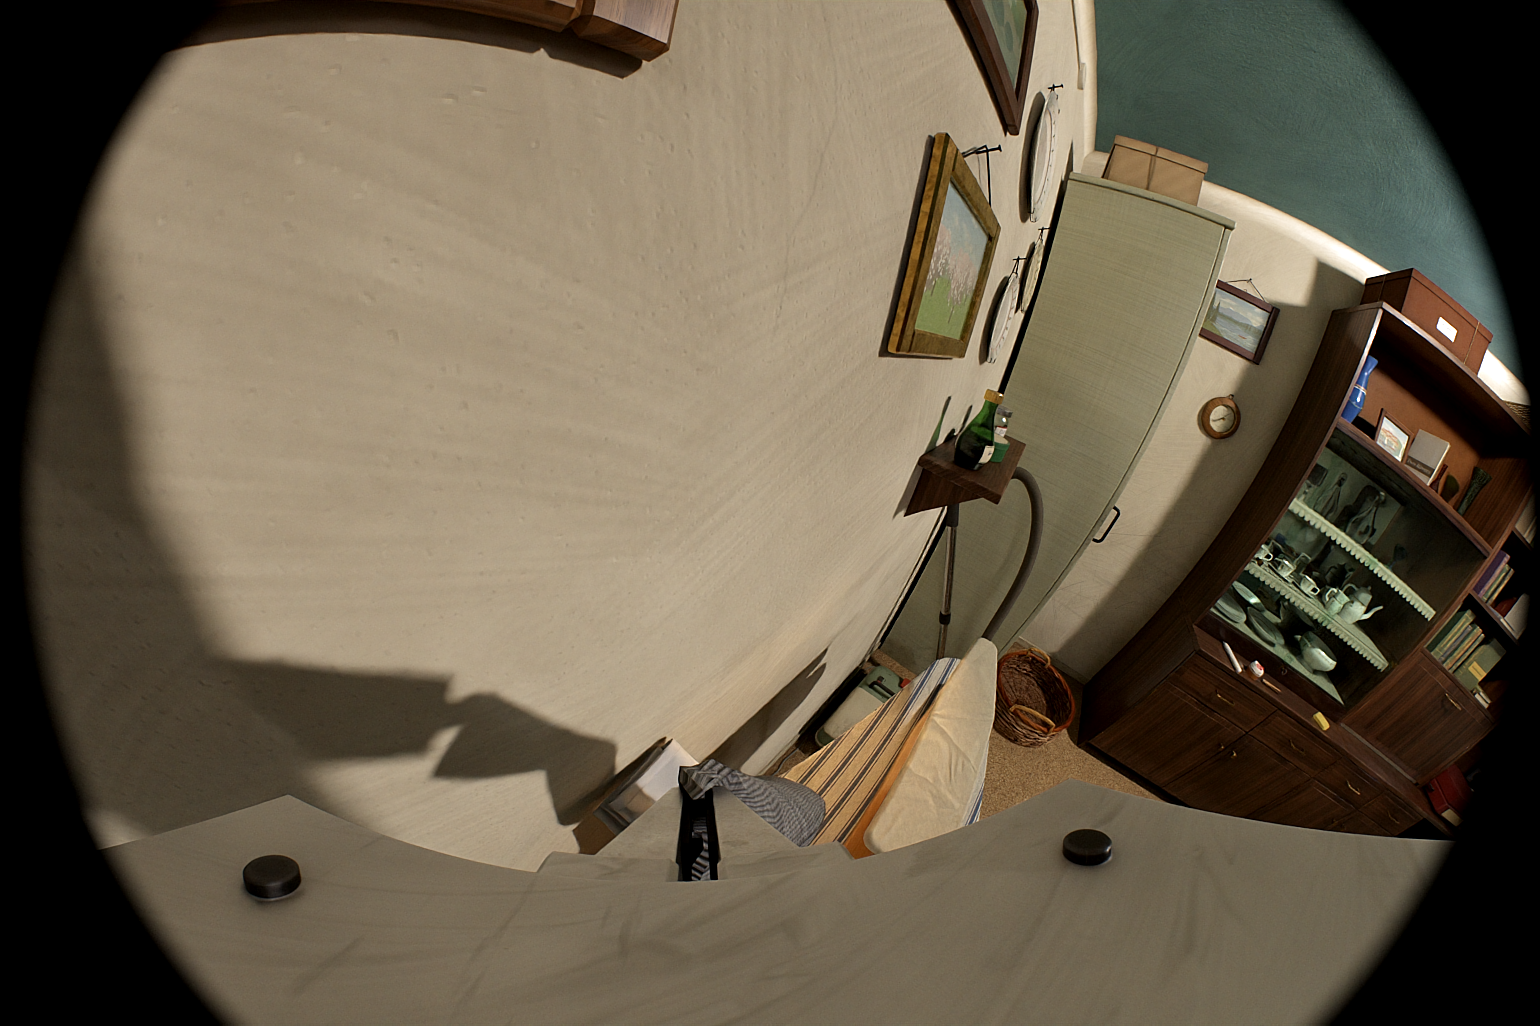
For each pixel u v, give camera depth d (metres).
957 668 0.492
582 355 0.127
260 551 0.055
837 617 0.672
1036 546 0.893
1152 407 0.683
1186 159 0.396
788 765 1.142
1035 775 1.118
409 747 0.122
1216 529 0.950
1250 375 0.718
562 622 0.180
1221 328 0.749
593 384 0.137
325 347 0.057
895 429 0.427
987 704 0.437
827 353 0.249
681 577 0.245
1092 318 0.723
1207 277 0.472
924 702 0.550
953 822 0.300
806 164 0.150
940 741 0.388
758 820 0.067
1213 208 0.599
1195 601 0.931
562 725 0.215
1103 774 1.083
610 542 0.183
